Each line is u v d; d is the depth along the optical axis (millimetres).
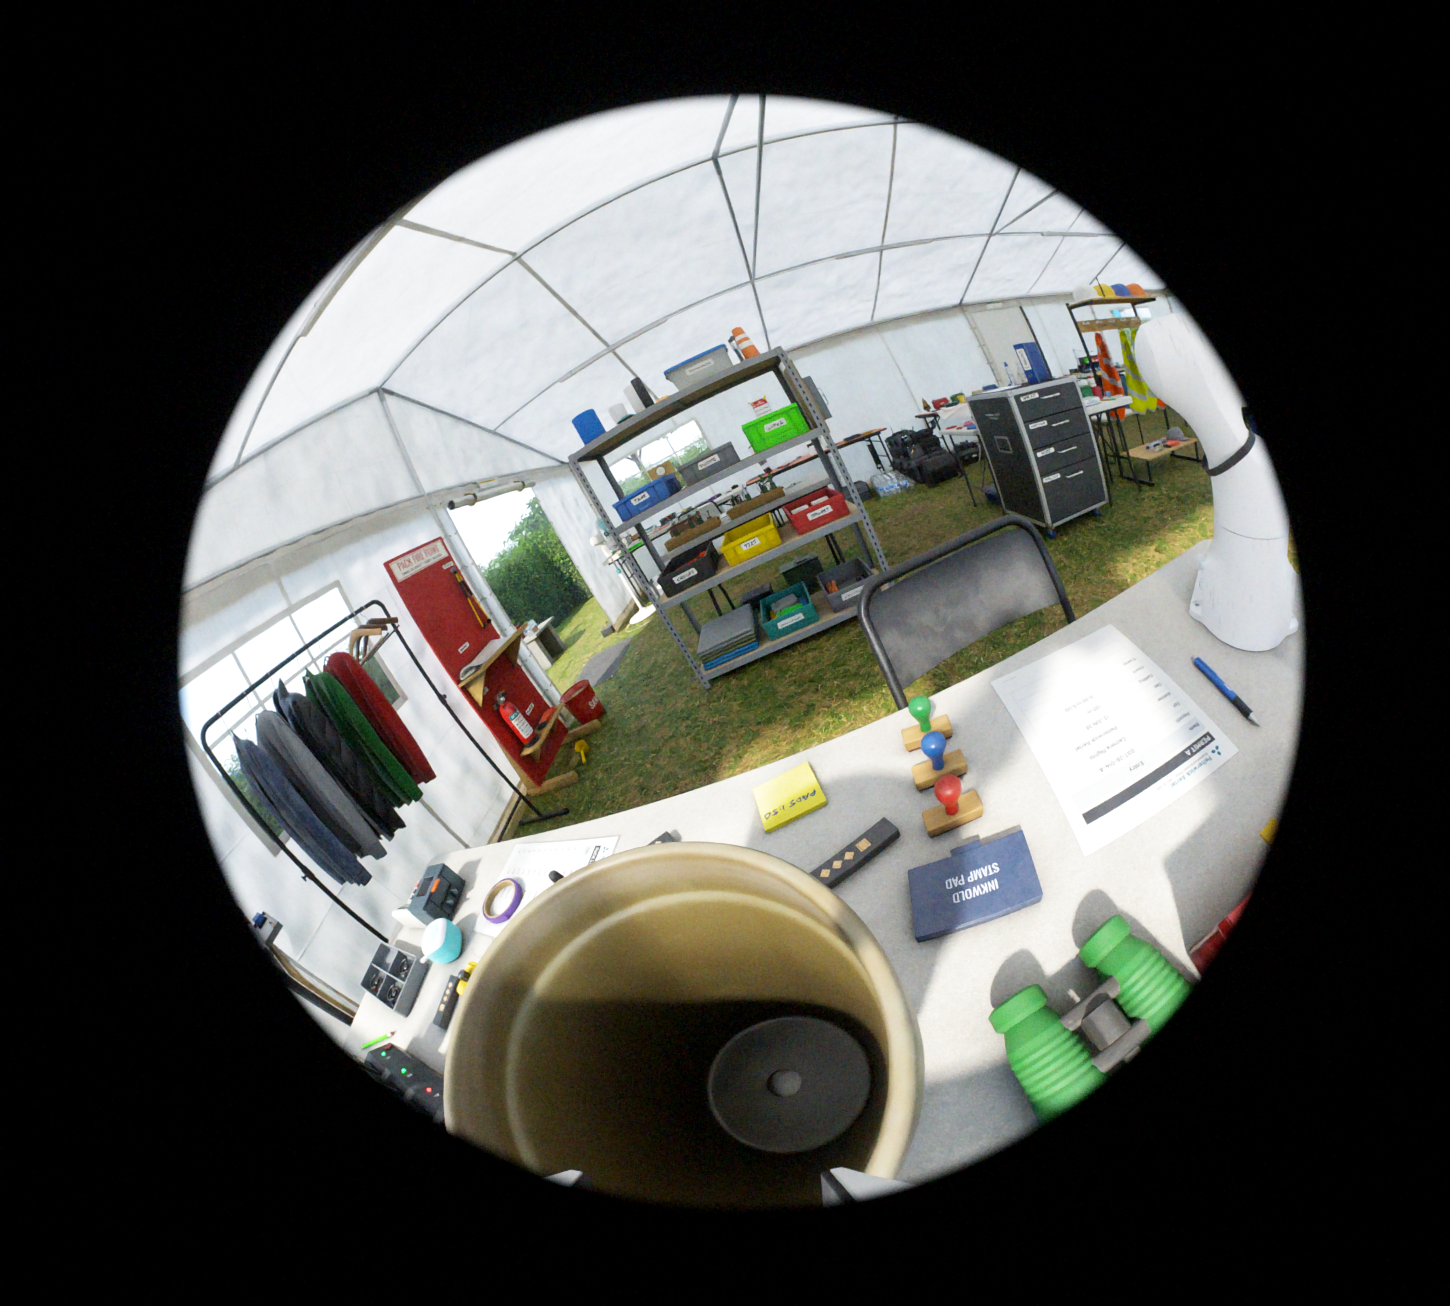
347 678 1139
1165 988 87
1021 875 251
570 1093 133
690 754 2036
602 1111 132
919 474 4219
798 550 4139
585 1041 177
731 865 190
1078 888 217
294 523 1198
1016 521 685
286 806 667
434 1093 167
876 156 1309
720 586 3346
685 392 1796
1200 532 1207
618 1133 118
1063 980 163
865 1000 148
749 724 2045
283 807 685
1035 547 688
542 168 720
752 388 4597
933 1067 160
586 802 2093
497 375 2722
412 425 2284
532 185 819
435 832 1615
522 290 1914
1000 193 1554
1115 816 241
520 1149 72
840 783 475
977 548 731
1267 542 160
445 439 2707
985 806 345
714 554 2505
